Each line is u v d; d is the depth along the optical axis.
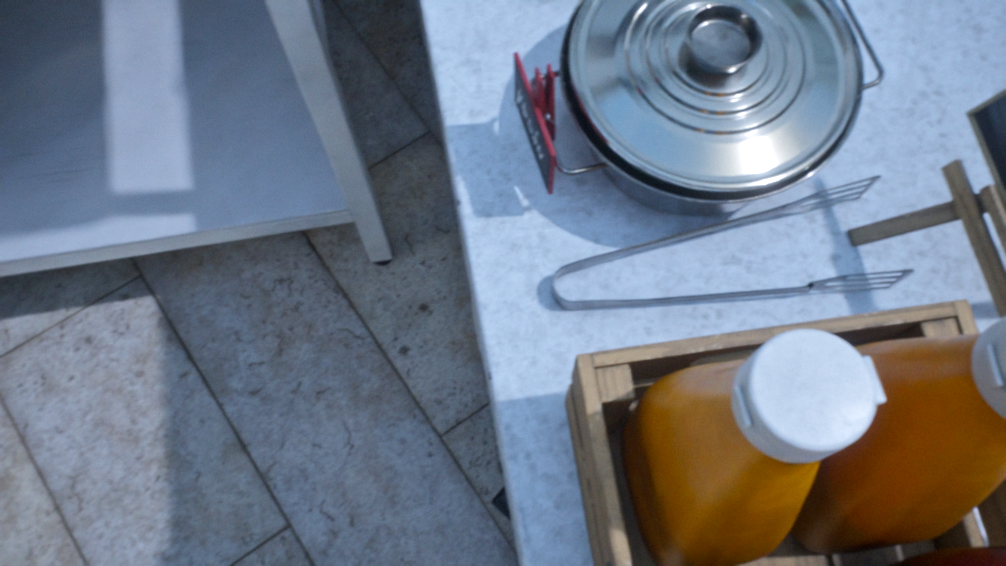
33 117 1.309
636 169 0.549
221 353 1.428
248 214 1.257
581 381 0.446
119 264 1.480
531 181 0.600
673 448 0.391
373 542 1.329
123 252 1.271
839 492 0.427
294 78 1.332
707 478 0.360
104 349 1.431
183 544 1.330
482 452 1.372
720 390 0.338
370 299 1.458
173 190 1.270
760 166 0.524
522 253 0.583
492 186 0.599
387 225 1.503
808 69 0.544
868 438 0.393
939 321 0.458
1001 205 0.493
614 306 0.565
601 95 0.536
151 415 1.395
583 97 0.533
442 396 1.403
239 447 1.377
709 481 0.359
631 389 0.446
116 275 1.473
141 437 1.383
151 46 1.350
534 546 0.520
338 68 1.606
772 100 0.532
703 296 0.560
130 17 1.367
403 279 1.470
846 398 0.290
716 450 0.343
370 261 1.481
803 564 0.509
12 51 1.346
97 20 1.365
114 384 1.412
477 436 1.381
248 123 1.306
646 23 0.547
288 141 1.296
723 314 0.568
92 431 1.387
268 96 1.321
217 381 1.412
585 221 0.590
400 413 1.394
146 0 1.377
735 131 0.524
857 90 0.549
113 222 1.253
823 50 0.553
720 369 0.361
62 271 1.476
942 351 0.347
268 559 1.322
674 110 0.526
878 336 0.475
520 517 0.526
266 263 1.480
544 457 0.537
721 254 0.582
